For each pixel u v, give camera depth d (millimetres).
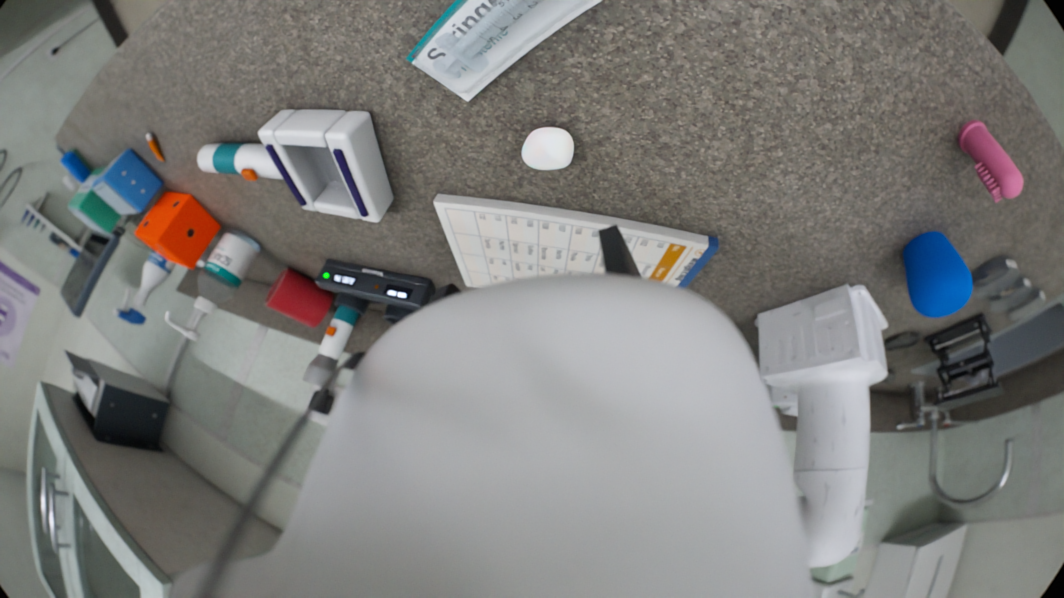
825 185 144
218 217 361
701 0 82
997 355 241
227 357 564
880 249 165
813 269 215
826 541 149
